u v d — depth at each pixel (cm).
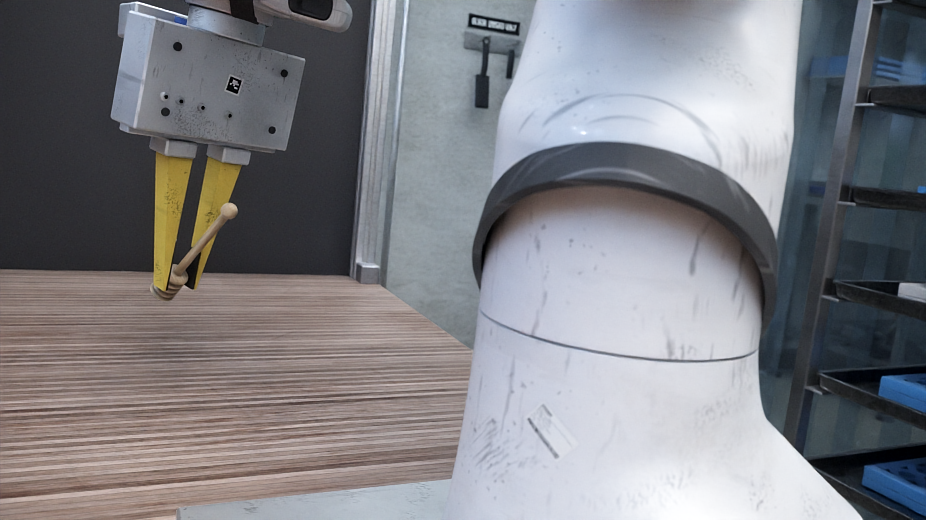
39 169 94.9
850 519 31.1
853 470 118.1
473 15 278.6
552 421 25.9
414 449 53.7
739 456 26.9
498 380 27.6
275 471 48.1
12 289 85.9
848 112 107.8
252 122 58.7
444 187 286.4
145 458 48.0
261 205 106.9
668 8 29.1
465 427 30.0
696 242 24.4
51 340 69.4
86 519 40.3
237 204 105.5
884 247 402.5
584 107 25.1
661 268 24.4
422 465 51.2
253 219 106.8
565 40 29.7
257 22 54.8
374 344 78.9
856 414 320.2
